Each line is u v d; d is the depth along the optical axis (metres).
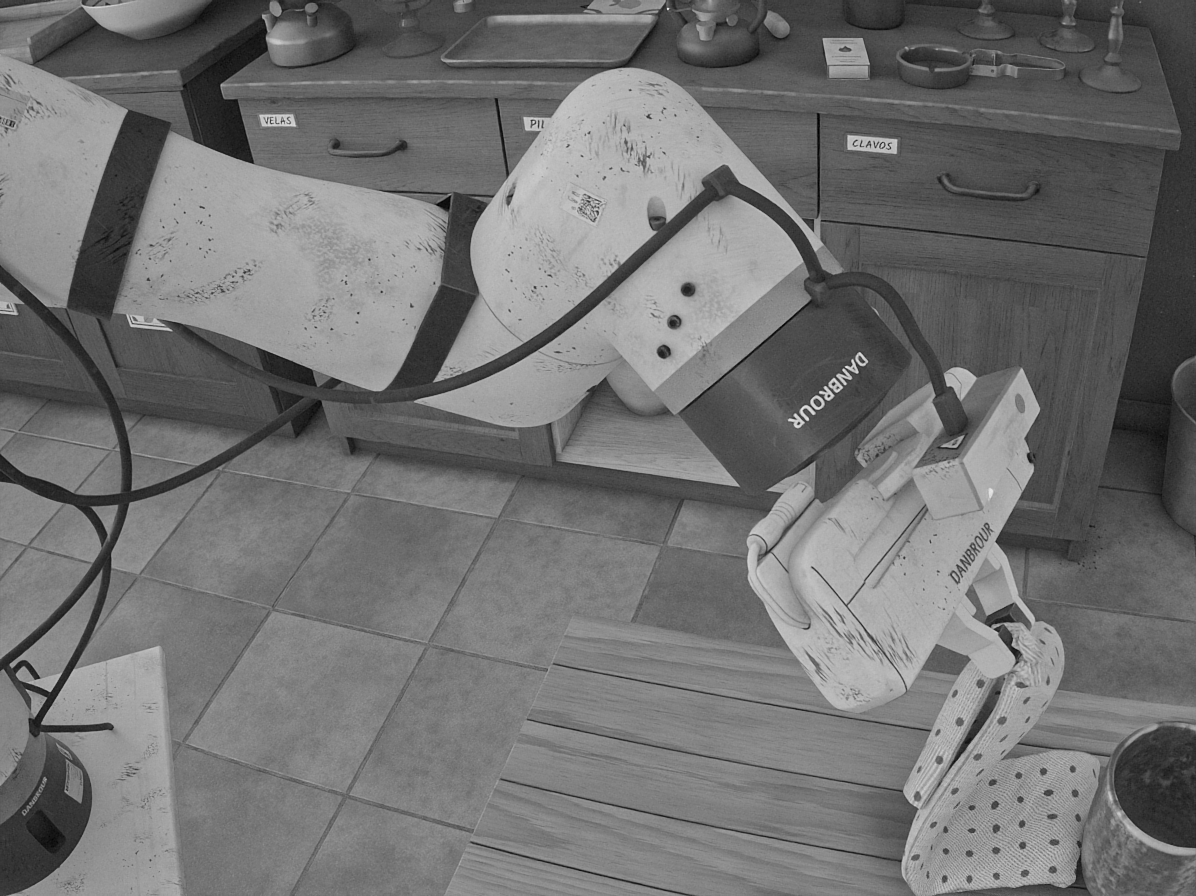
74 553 2.198
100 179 0.487
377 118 1.782
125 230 0.494
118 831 0.795
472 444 2.188
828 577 0.451
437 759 1.743
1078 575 1.898
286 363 2.317
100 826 0.799
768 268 0.475
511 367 0.567
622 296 0.489
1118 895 0.505
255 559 2.140
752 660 0.707
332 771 1.738
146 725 0.877
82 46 2.050
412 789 1.701
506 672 1.871
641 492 2.184
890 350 0.490
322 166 1.878
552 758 0.664
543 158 0.492
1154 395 2.113
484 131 1.737
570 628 0.744
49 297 0.510
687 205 0.468
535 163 0.499
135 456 2.435
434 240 0.560
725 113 1.591
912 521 0.500
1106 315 1.585
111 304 0.516
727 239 0.474
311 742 1.787
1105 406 1.682
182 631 2.004
